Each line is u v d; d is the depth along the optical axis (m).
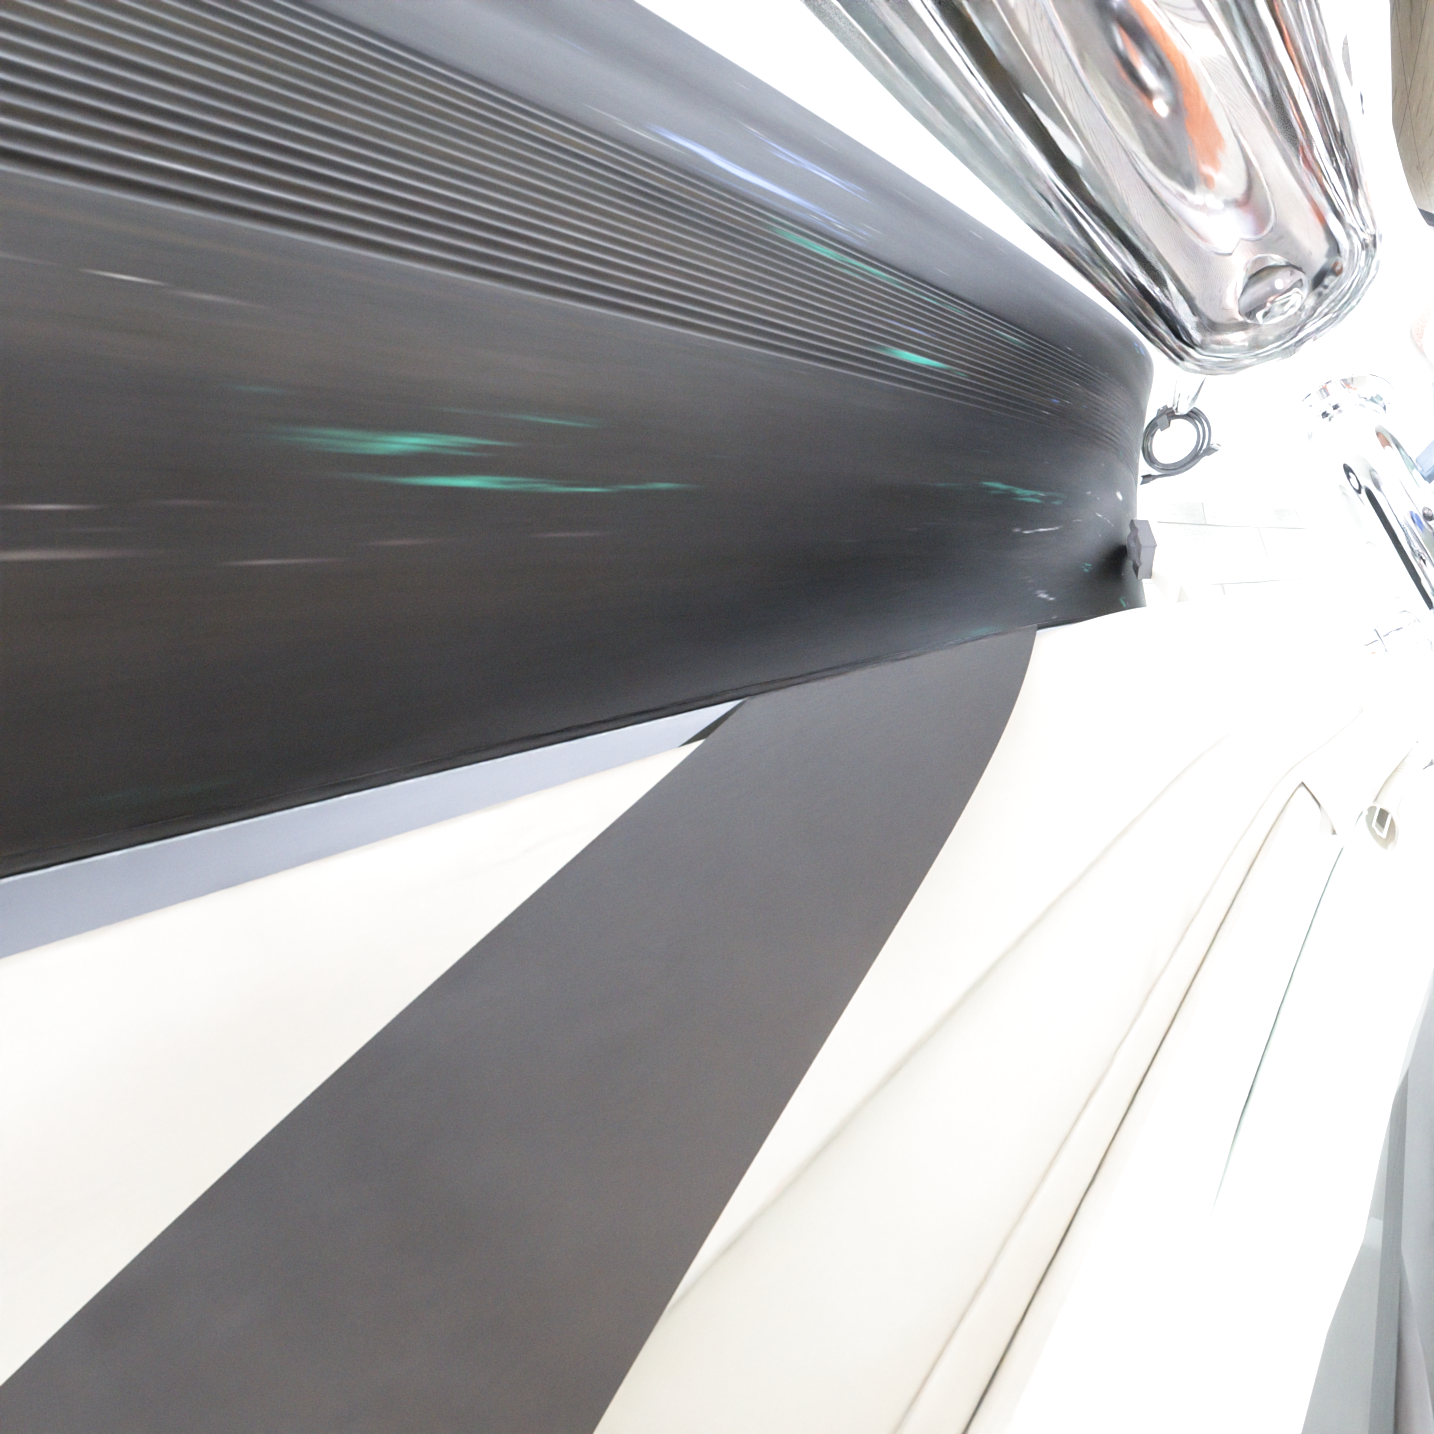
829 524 0.055
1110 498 0.082
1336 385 0.291
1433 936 0.283
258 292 0.056
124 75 0.064
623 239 0.070
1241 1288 0.202
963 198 0.117
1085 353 0.103
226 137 0.064
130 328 0.053
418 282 0.060
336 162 0.065
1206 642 0.065
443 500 0.050
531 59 0.083
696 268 0.071
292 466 0.050
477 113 0.074
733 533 0.053
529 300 0.061
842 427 0.062
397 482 0.051
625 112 0.084
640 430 0.056
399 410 0.053
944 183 0.115
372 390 0.054
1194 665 0.054
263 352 0.054
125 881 0.080
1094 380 0.099
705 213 0.077
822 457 0.059
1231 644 0.072
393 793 0.084
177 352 0.053
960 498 0.061
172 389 0.051
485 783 0.085
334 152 0.066
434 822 0.083
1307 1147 0.218
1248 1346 0.202
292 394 0.052
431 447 0.052
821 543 0.054
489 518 0.050
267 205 0.061
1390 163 0.065
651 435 0.056
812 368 0.066
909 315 0.080
